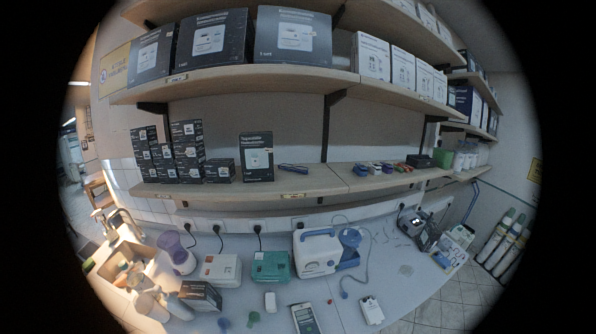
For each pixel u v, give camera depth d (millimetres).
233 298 377
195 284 295
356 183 445
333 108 597
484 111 513
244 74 278
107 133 376
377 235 730
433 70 435
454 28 479
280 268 488
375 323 273
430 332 363
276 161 629
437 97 482
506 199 600
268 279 443
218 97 497
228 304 347
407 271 456
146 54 220
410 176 493
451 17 394
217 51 279
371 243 676
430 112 565
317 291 441
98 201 775
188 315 231
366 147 688
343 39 496
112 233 370
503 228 522
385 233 732
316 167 588
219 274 406
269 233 740
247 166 417
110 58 243
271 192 386
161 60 244
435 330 354
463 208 1260
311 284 474
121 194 497
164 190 333
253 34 362
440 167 585
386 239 687
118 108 366
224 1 261
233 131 554
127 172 477
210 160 420
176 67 268
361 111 622
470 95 461
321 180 467
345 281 477
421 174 510
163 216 605
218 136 547
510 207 522
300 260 445
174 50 257
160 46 226
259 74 285
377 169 514
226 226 620
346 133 645
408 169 527
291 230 692
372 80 329
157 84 230
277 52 310
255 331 266
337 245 481
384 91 367
